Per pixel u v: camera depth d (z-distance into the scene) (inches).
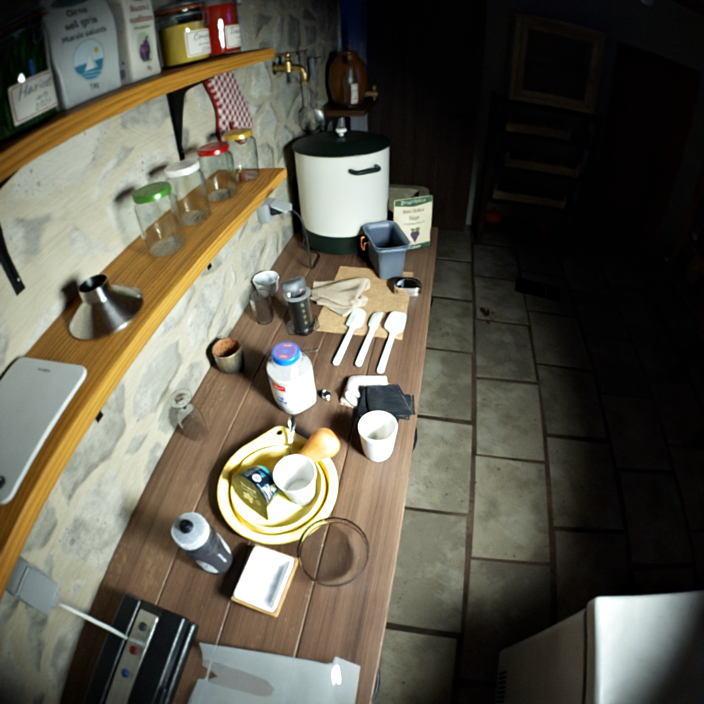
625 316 106.40
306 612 28.20
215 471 36.78
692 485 68.40
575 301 110.83
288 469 34.51
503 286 115.48
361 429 36.55
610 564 59.60
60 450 16.36
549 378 90.24
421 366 46.11
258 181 37.60
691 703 19.00
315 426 40.52
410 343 48.75
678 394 85.65
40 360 19.43
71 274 24.17
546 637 35.49
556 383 89.13
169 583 29.03
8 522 13.24
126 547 30.88
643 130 116.80
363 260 61.77
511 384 89.11
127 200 28.50
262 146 50.85
